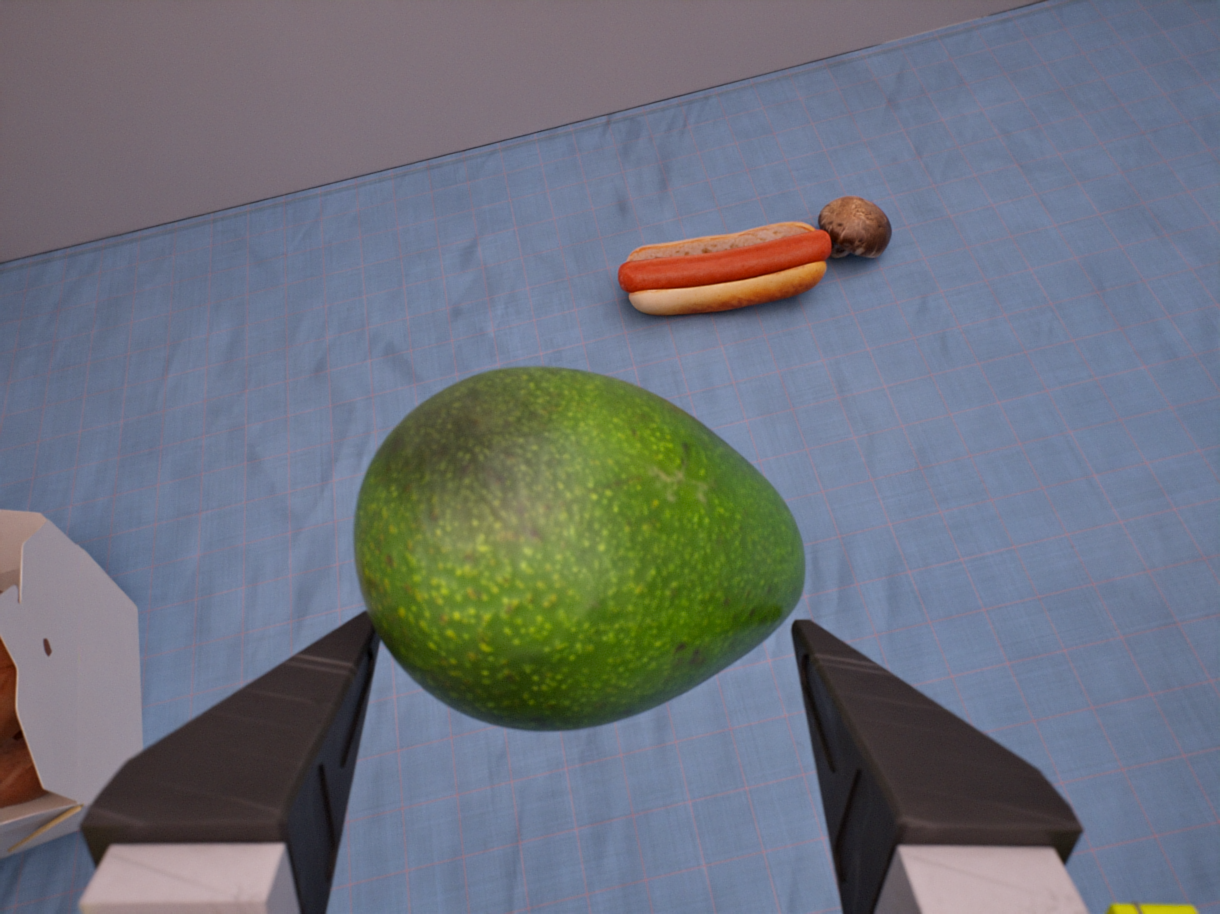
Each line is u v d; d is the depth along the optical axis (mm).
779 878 382
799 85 622
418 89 585
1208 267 504
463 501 133
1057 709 401
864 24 613
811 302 529
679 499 145
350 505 503
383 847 410
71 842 431
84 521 522
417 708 440
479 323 555
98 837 113
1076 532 439
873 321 516
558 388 150
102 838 113
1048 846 121
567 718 147
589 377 158
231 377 561
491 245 587
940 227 543
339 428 530
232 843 115
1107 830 375
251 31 529
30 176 584
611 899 387
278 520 504
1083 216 533
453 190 617
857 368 502
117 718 430
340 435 527
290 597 479
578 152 619
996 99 589
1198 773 381
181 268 614
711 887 384
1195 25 597
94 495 530
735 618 156
